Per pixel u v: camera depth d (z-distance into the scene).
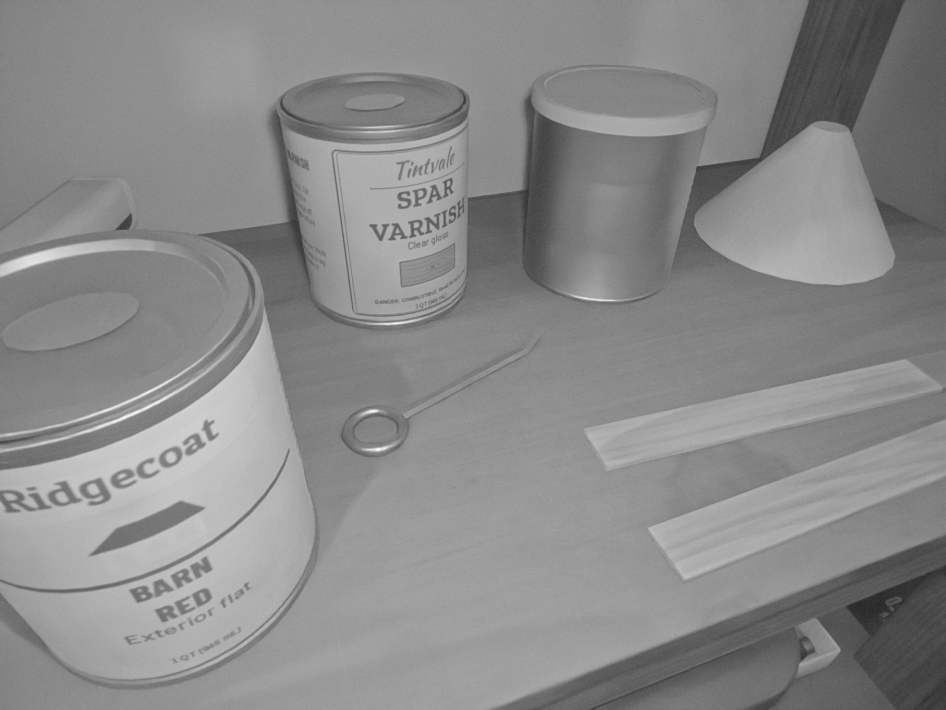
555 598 0.245
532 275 0.430
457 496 0.284
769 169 0.453
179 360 0.162
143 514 0.167
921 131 0.685
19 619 0.234
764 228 0.444
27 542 0.160
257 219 0.487
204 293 0.193
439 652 0.228
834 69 0.524
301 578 0.245
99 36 0.382
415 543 0.264
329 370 0.351
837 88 0.526
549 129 0.363
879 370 0.355
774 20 0.538
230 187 0.465
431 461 0.300
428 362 0.359
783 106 0.582
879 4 0.487
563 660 0.226
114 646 0.197
